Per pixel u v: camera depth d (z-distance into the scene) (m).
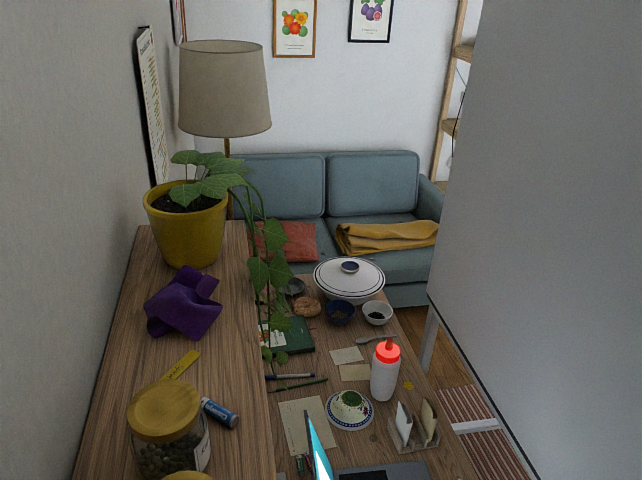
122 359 0.586
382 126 2.921
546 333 0.905
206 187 0.673
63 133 0.500
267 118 1.637
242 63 1.481
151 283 0.725
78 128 0.554
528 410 0.975
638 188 0.680
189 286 0.670
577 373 0.825
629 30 0.679
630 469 0.718
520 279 0.981
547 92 0.865
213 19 2.437
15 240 0.372
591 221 0.775
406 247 2.527
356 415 1.188
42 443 0.398
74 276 0.508
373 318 1.484
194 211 0.731
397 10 2.588
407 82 2.808
